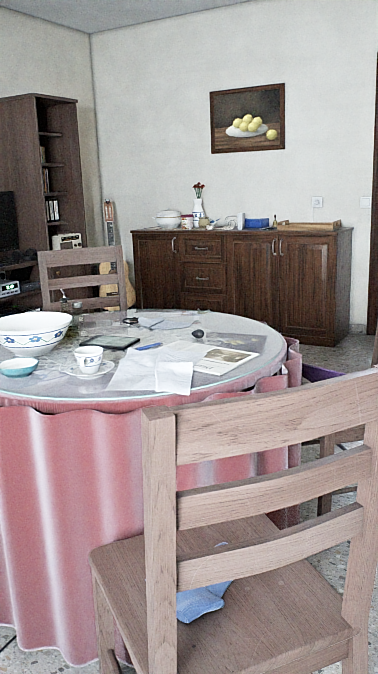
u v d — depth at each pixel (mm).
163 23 4816
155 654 835
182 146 5003
